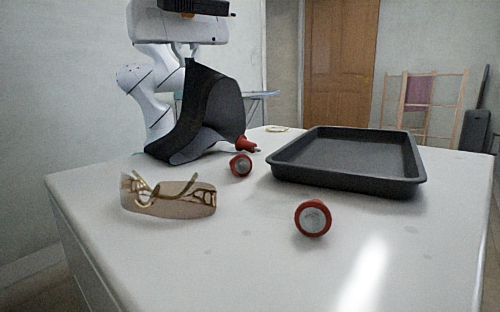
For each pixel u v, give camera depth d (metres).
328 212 0.233
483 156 0.457
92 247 0.235
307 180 0.349
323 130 0.615
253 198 0.323
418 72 2.815
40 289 1.267
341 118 3.239
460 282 0.181
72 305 1.170
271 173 0.406
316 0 3.095
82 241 0.254
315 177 0.341
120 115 1.620
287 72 3.819
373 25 2.744
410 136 0.488
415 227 0.249
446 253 0.211
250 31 2.480
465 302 0.165
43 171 1.345
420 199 0.305
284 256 0.215
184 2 0.413
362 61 2.916
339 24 2.981
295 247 0.226
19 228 1.301
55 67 1.321
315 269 0.199
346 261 0.206
